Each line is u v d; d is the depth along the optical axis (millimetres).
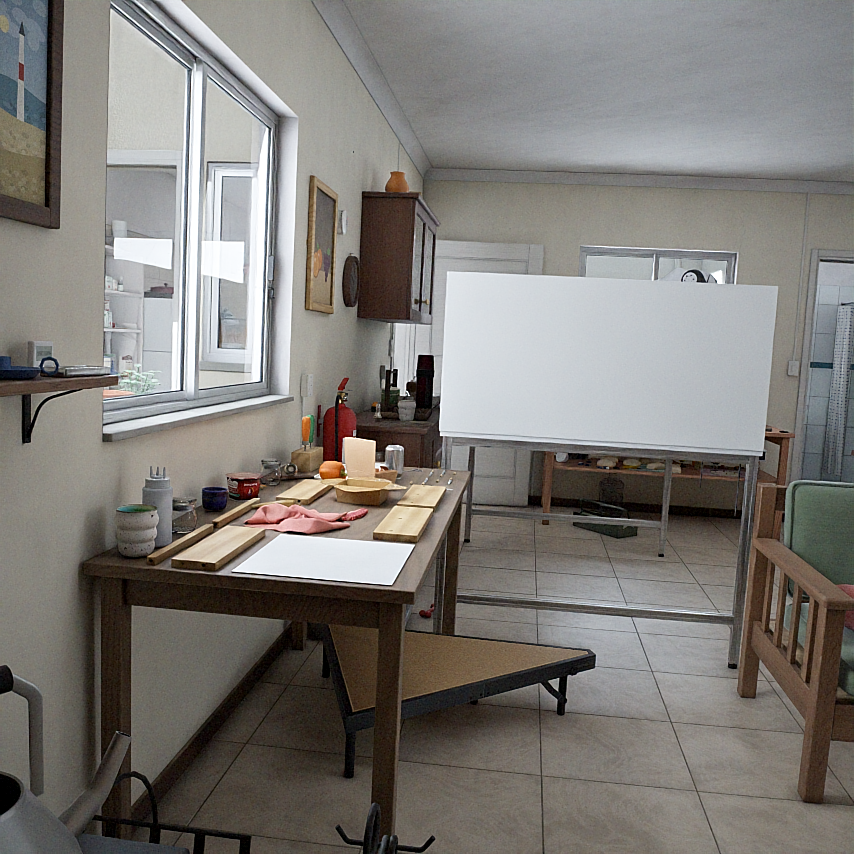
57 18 1460
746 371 3172
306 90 3123
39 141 1455
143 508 1797
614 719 2802
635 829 2151
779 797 2338
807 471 8650
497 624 3712
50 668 1619
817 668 2284
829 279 8434
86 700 1767
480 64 3948
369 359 4722
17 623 1500
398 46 3761
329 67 3432
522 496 6443
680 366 3198
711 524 6166
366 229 4253
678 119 4688
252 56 2523
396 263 4252
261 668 2996
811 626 2411
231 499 2421
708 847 2082
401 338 6444
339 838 2050
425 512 2293
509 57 3830
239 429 2633
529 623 3748
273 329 3135
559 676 2752
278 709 2750
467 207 6436
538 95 4389
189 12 2074
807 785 2308
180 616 2250
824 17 3161
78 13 1564
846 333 8197
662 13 3227
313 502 2440
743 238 6217
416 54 3856
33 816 616
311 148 3246
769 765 2524
